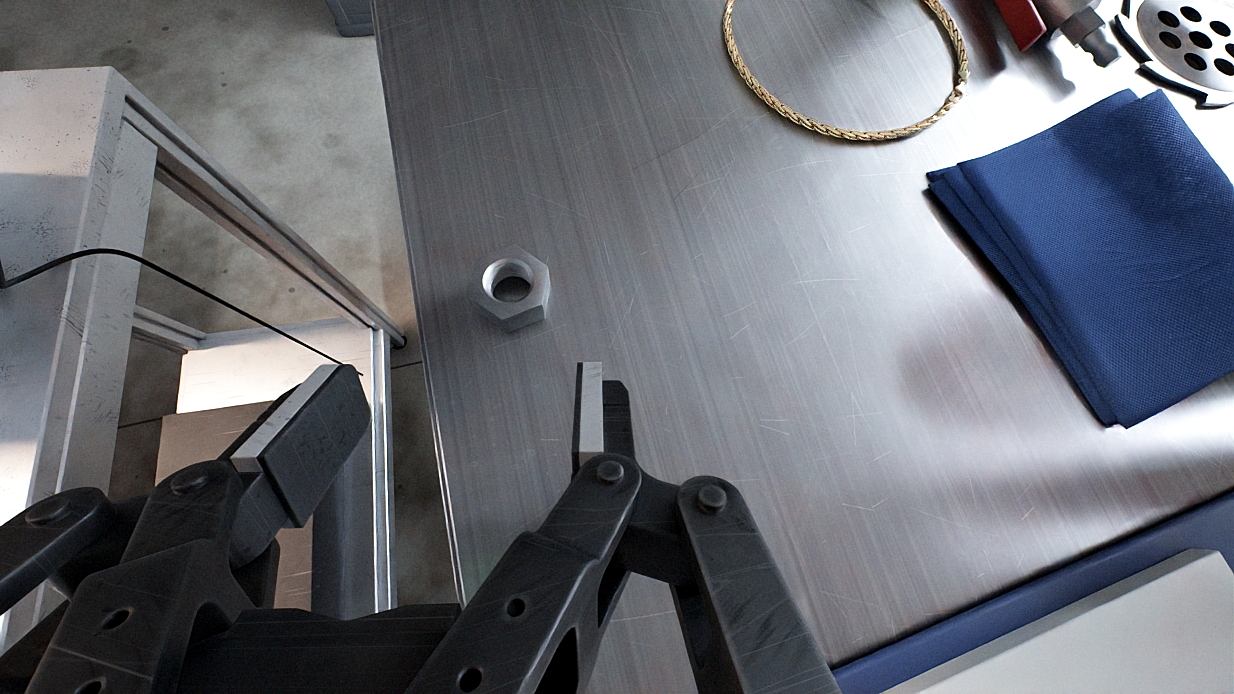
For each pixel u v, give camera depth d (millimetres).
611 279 205
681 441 185
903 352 206
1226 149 264
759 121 240
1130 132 233
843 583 174
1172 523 188
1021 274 218
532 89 233
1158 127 229
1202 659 164
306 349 886
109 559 77
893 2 277
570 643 68
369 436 848
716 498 78
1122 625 165
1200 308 212
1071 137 240
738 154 232
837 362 202
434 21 242
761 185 227
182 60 1242
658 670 160
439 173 214
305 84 1253
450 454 176
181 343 831
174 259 1071
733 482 182
